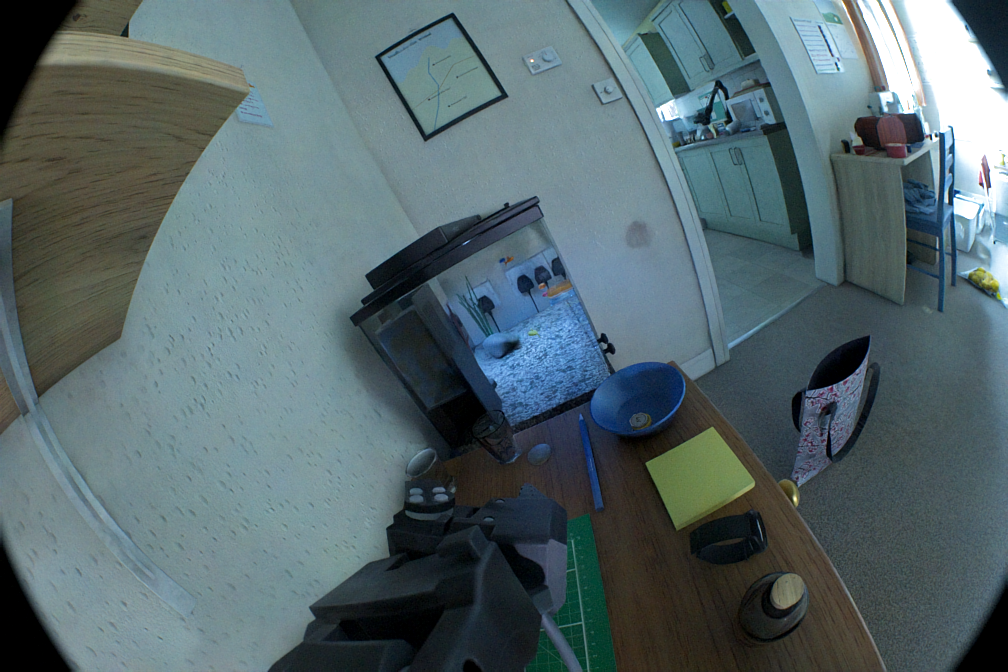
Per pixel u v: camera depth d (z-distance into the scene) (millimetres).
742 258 1975
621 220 1070
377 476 402
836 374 582
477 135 940
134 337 140
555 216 1065
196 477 163
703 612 135
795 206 1471
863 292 980
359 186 756
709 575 156
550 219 1069
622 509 249
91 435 74
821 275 1256
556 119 920
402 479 450
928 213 444
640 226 1078
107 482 75
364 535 320
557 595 83
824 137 835
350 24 697
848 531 430
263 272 344
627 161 979
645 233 1089
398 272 402
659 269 1146
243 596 141
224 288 270
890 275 763
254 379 277
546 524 95
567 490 300
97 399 88
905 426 462
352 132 843
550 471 334
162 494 123
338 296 502
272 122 425
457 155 967
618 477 282
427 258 382
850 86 650
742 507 184
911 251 783
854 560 353
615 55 793
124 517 77
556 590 83
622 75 827
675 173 977
